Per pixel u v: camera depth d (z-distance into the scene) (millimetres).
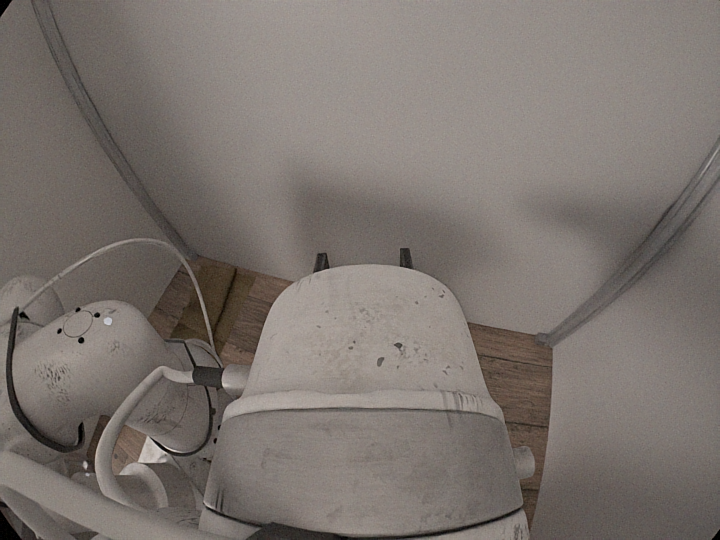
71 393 82
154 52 185
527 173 208
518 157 199
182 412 165
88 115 258
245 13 151
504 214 253
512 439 330
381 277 82
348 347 62
